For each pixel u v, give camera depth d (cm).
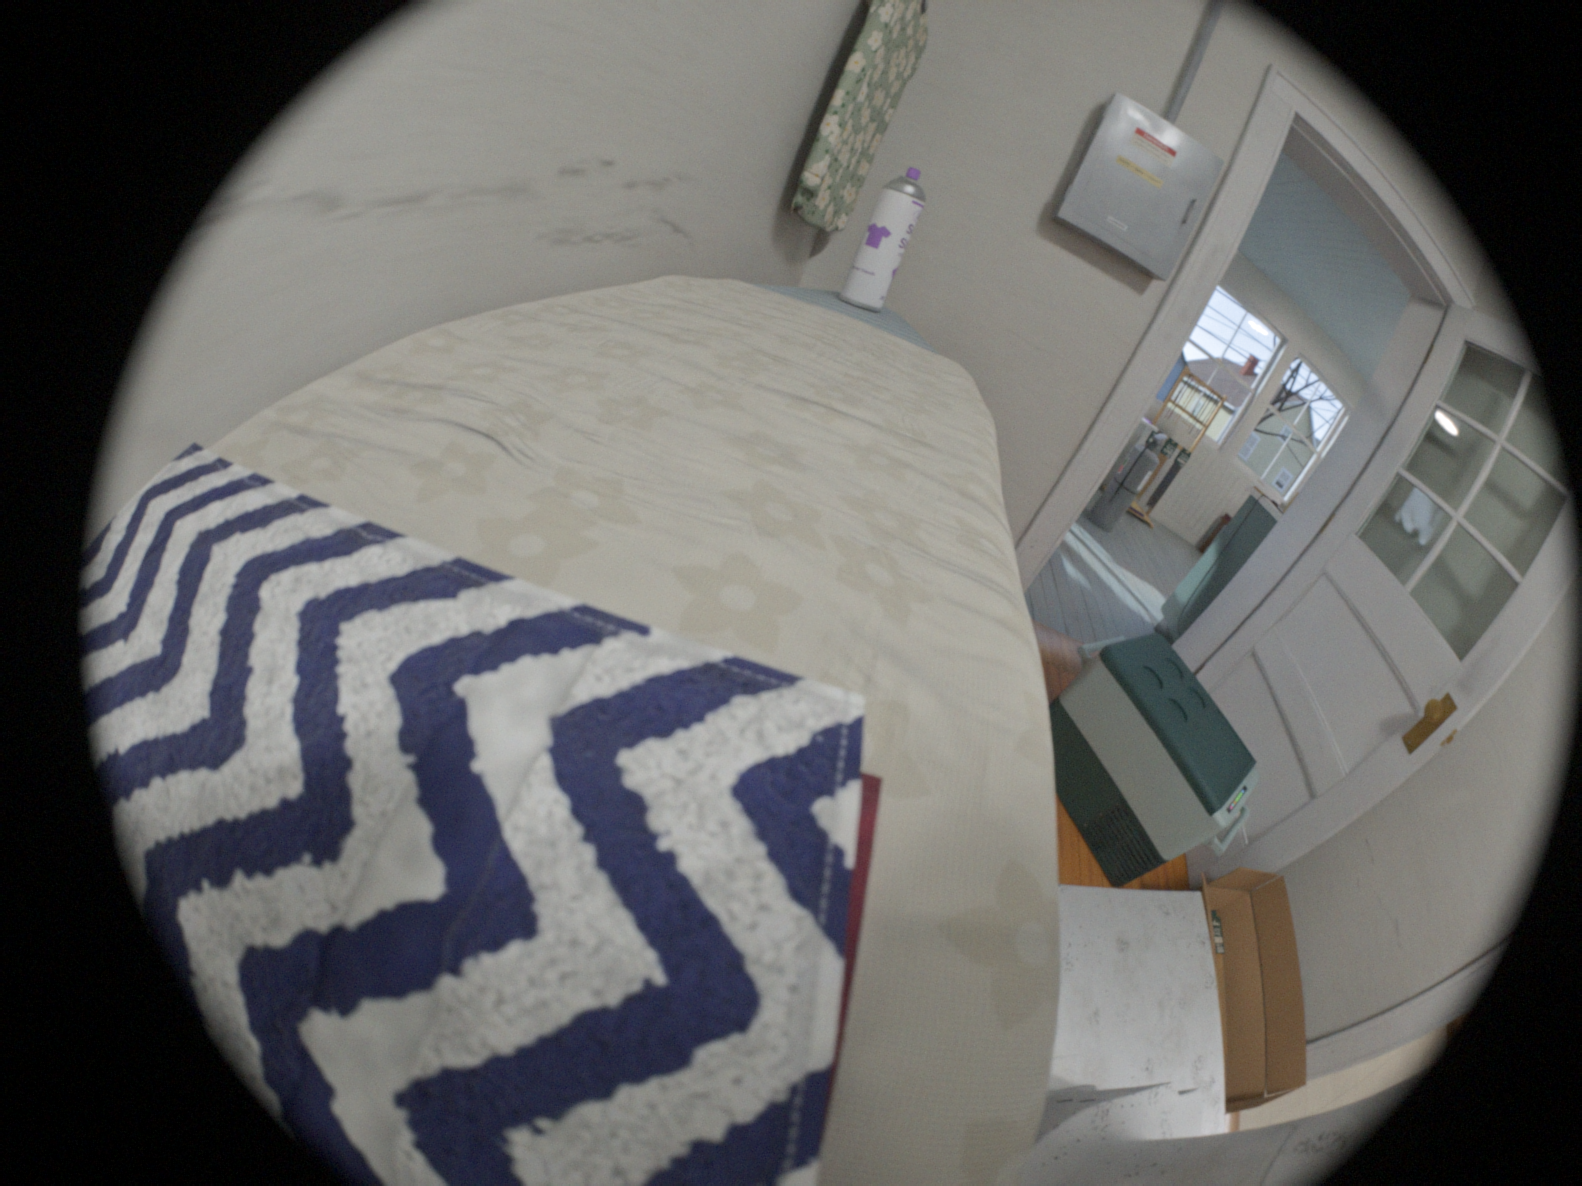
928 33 59.9
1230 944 93.1
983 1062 6.6
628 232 41.6
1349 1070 60.5
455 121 14.6
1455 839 42.4
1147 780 104.5
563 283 37.4
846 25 43.5
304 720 5.7
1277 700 114.8
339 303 16.3
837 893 7.7
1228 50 34.9
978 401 39.8
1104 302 97.4
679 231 50.6
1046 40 54.0
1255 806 107.8
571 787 7.4
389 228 16.4
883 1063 6.5
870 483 21.4
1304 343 247.2
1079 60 55.7
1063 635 189.9
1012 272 99.2
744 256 73.3
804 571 15.5
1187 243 79.9
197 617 5.1
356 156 10.2
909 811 10.6
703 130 39.7
